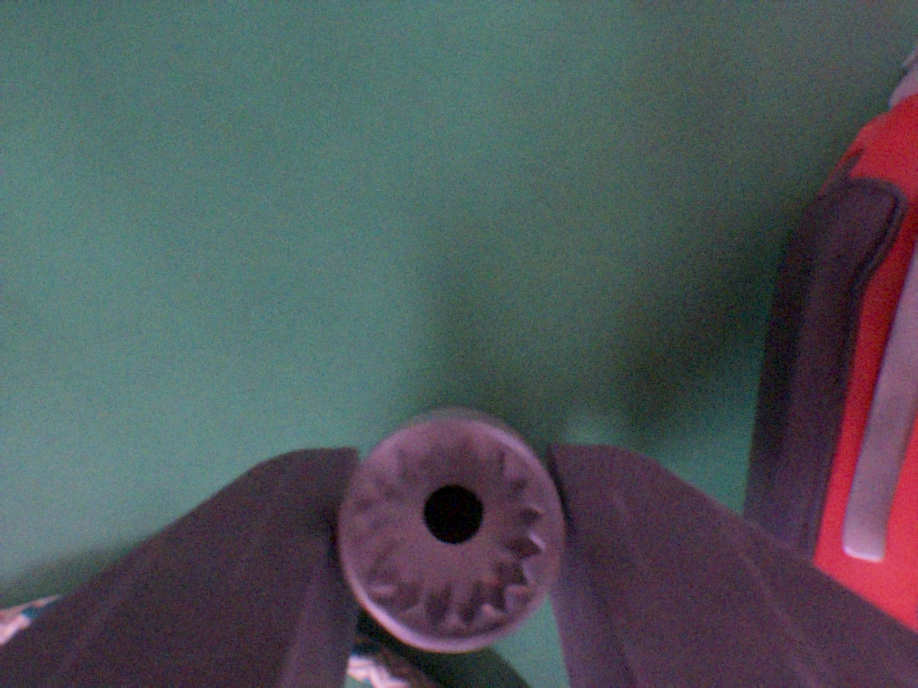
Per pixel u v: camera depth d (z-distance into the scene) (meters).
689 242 0.129
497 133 0.131
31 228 0.132
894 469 0.103
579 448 0.104
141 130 0.133
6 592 0.126
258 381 0.128
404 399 0.127
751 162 0.130
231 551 0.077
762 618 0.065
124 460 0.128
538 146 0.131
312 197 0.131
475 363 0.128
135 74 0.134
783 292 0.118
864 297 0.106
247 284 0.130
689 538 0.079
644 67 0.132
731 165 0.130
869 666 0.059
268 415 0.128
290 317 0.129
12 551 0.127
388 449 0.081
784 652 0.060
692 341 0.127
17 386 0.129
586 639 0.077
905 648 0.061
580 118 0.131
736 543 0.078
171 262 0.130
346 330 0.129
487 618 0.079
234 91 0.133
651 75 0.131
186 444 0.128
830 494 0.105
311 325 0.129
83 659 0.061
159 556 0.077
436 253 0.129
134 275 0.130
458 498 0.126
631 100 0.131
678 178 0.130
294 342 0.129
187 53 0.134
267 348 0.129
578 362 0.127
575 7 0.133
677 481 0.093
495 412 0.127
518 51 0.132
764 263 0.128
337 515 0.086
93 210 0.132
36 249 0.131
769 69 0.131
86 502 0.127
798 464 0.106
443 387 0.127
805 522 0.106
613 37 0.132
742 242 0.128
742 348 0.127
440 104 0.132
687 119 0.130
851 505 0.104
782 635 0.062
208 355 0.129
